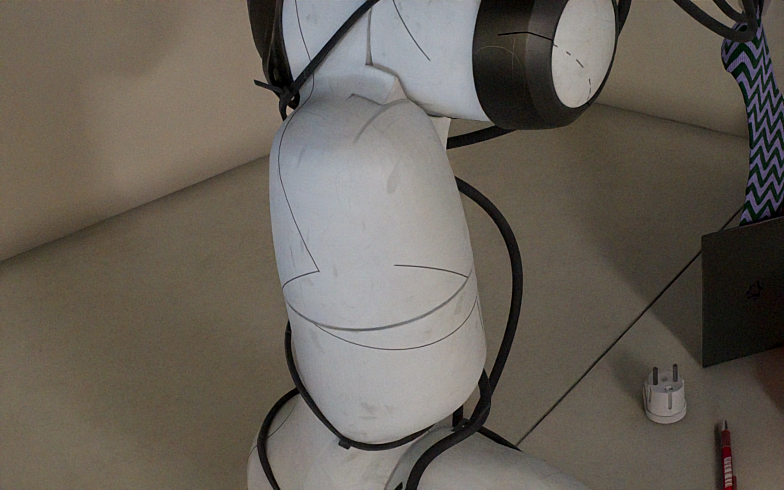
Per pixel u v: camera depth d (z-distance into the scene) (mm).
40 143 1857
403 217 862
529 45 828
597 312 1671
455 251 895
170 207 1953
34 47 1804
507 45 831
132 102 1902
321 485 1001
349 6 878
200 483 1510
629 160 1925
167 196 1976
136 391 1645
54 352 1720
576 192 1876
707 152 1920
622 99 2032
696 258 1734
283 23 909
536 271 1748
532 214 1846
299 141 863
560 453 1489
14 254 1897
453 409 945
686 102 1973
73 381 1671
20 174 1859
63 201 1905
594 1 848
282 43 910
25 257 1893
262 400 1609
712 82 1934
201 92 1947
